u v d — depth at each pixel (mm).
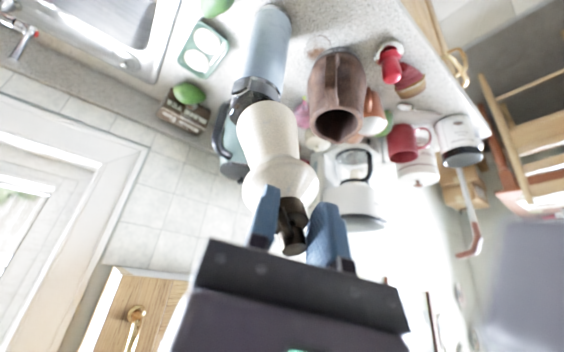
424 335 1250
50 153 550
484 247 1978
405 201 1615
